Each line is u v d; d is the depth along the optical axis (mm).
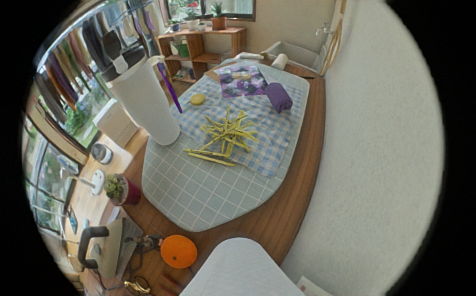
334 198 179
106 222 229
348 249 81
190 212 239
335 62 386
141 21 590
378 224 59
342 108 268
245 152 300
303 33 712
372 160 113
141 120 208
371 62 122
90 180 1009
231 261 104
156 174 278
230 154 299
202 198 254
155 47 1431
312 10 479
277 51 850
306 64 887
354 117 196
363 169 129
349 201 134
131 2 507
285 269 176
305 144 344
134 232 222
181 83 1742
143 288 143
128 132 1211
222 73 459
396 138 69
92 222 748
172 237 198
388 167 76
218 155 289
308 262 135
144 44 1300
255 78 438
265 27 830
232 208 243
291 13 600
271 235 239
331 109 355
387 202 60
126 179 243
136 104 175
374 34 75
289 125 335
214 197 255
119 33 572
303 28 671
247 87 411
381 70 93
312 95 452
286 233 238
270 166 282
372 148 120
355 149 168
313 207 239
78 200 837
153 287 154
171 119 276
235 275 71
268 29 836
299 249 187
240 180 271
